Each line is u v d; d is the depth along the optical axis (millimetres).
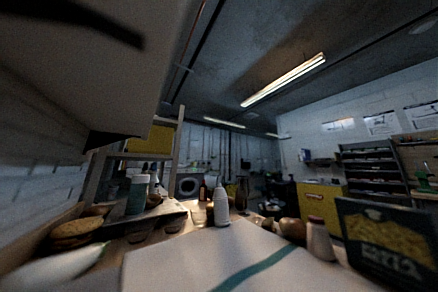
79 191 571
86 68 201
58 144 368
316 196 1813
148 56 179
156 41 157
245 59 1509
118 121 437
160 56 179
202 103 2557
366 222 275
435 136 1371
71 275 227
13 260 253
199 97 2338
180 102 2524
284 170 2746
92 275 195
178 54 1449
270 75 1767
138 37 149
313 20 1105
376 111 1773
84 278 190
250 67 1629
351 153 1796
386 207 255
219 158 4000
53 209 415
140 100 297
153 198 534
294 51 1401
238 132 4645
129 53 174
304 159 2205
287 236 383
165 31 146
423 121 1453
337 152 1949
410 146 1489
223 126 3979
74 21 124
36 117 279
